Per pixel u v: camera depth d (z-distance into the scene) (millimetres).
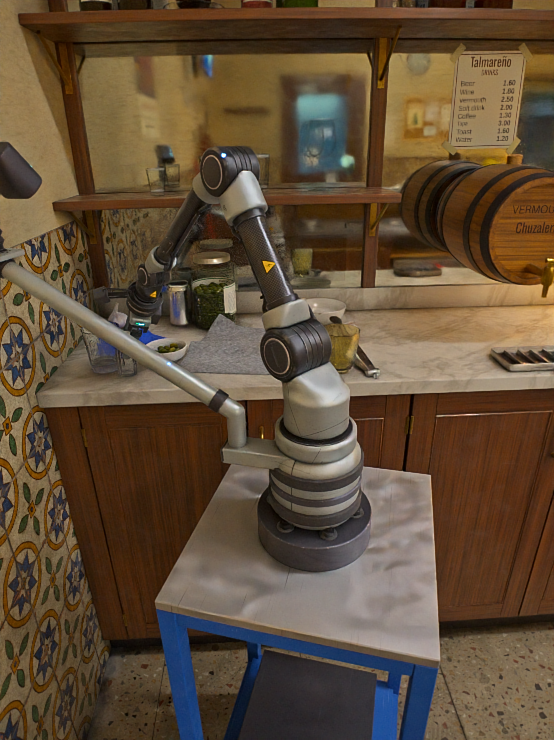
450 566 1325
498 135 1327
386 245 1442
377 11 1018
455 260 1470
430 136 1322
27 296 1010
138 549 1246
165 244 811
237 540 750
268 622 618
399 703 1296
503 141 1334
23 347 986
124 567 1267
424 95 1280
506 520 1266
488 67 1257
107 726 1253
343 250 1442
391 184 1370
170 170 1328
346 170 1349
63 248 1212
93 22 1002
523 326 1355
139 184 1339
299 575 686
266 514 736
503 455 1177
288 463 663
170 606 646
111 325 675
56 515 1113
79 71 1219
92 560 1254
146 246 1409
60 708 1081
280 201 1171
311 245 1431
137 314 950
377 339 1282
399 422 1121
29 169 673
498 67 1258
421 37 1205
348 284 1486
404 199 1389
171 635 672
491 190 1102
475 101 1289
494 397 1106
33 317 1035
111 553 1245
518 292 1509
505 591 1377
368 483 870
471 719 1253
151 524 1213
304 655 1429
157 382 1070
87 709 1242
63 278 1206
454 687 1331
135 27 1053
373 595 652
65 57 1190
